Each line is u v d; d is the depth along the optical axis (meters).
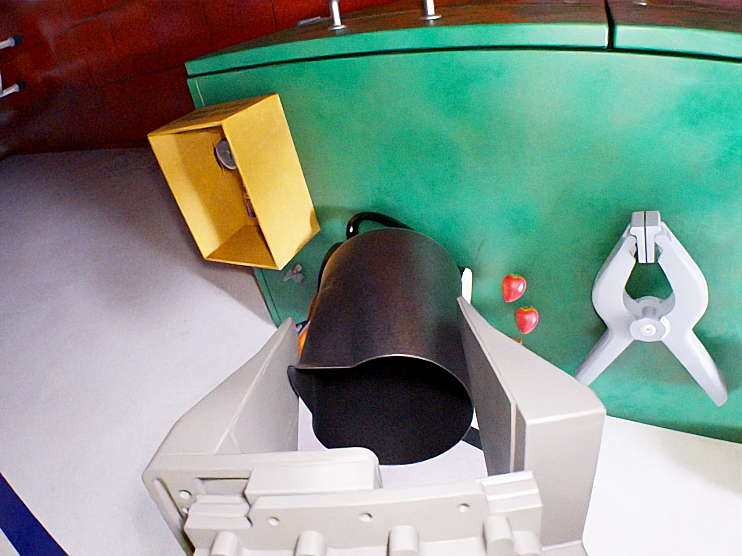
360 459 0.092
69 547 0.425
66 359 0.720
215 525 0.084
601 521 0.385
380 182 0.430
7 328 0.837
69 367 0.700
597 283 0.355
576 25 0.267
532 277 0.415
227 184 0.531
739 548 0.321
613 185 0.322
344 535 0.082
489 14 0.361
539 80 0.301
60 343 0.763
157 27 1.536
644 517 0.376
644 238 0.306
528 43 0.290
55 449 0.552
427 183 0.406
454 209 0.410
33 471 0.520
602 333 0.414
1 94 2.123
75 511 0.466
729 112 0.246
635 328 0.350
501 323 0.471
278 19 1.303
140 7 1.507
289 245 0.464
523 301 0.438
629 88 0.273
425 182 0.406
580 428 0.093
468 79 0.326
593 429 0.093
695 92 0.251
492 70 0.313
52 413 0.612
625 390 0.444
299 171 0.464
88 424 0.587
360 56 0.356
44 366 0.712
